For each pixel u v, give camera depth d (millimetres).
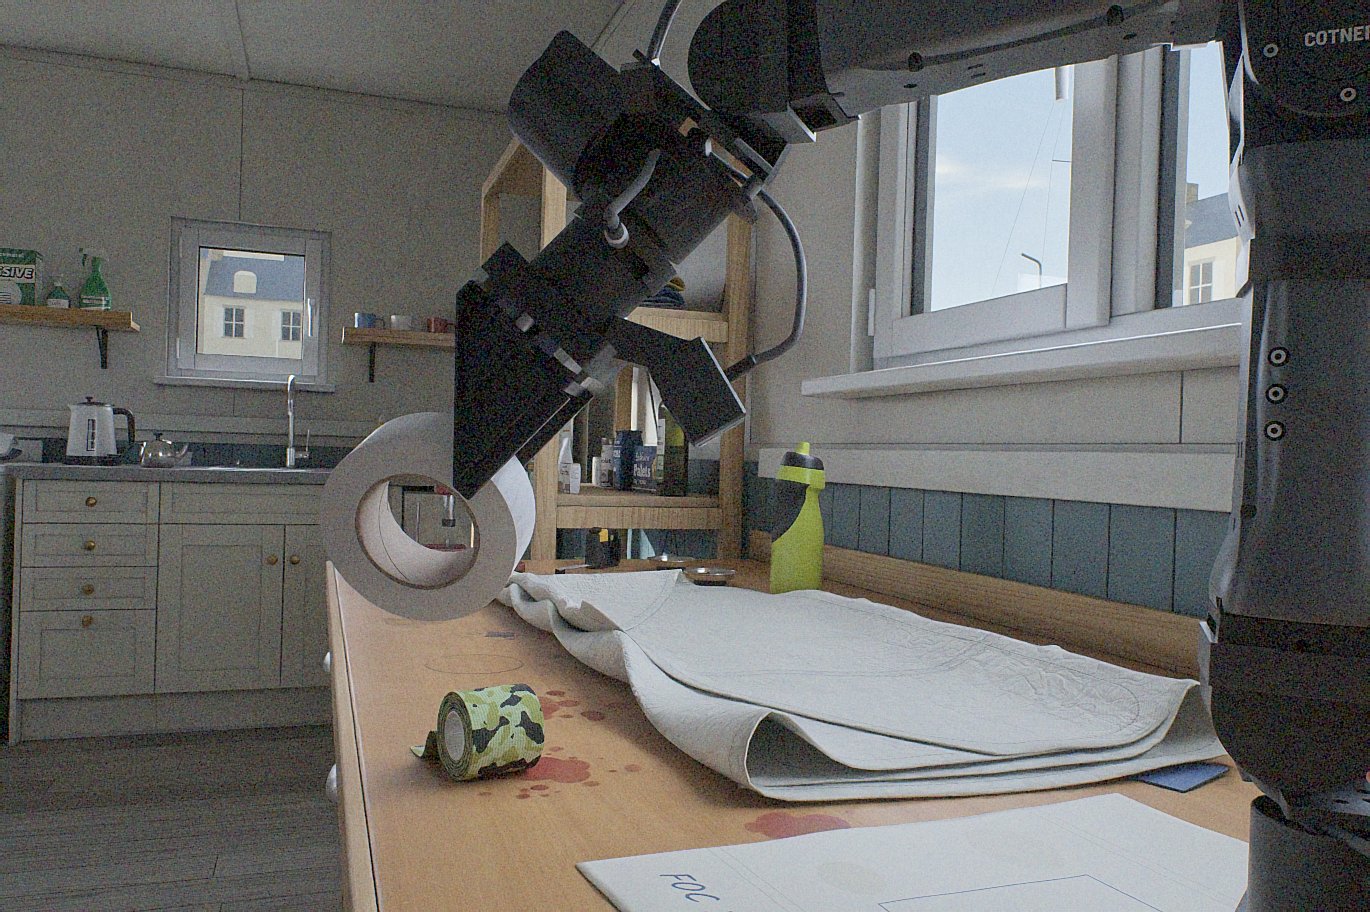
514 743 657
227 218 4121
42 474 3366
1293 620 415
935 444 1581
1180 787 687
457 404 518
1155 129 1267
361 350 4296
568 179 553
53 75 3916
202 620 3572
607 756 724
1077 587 1280
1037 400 1366
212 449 4112
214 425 4095
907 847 568
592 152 538
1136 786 693
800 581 1551
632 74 522
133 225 4012
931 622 1102
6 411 3861
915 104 1765
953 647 1018
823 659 1035
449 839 562
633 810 616
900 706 850
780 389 2129
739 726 658
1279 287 423
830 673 971
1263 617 419
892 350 1751
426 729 779
